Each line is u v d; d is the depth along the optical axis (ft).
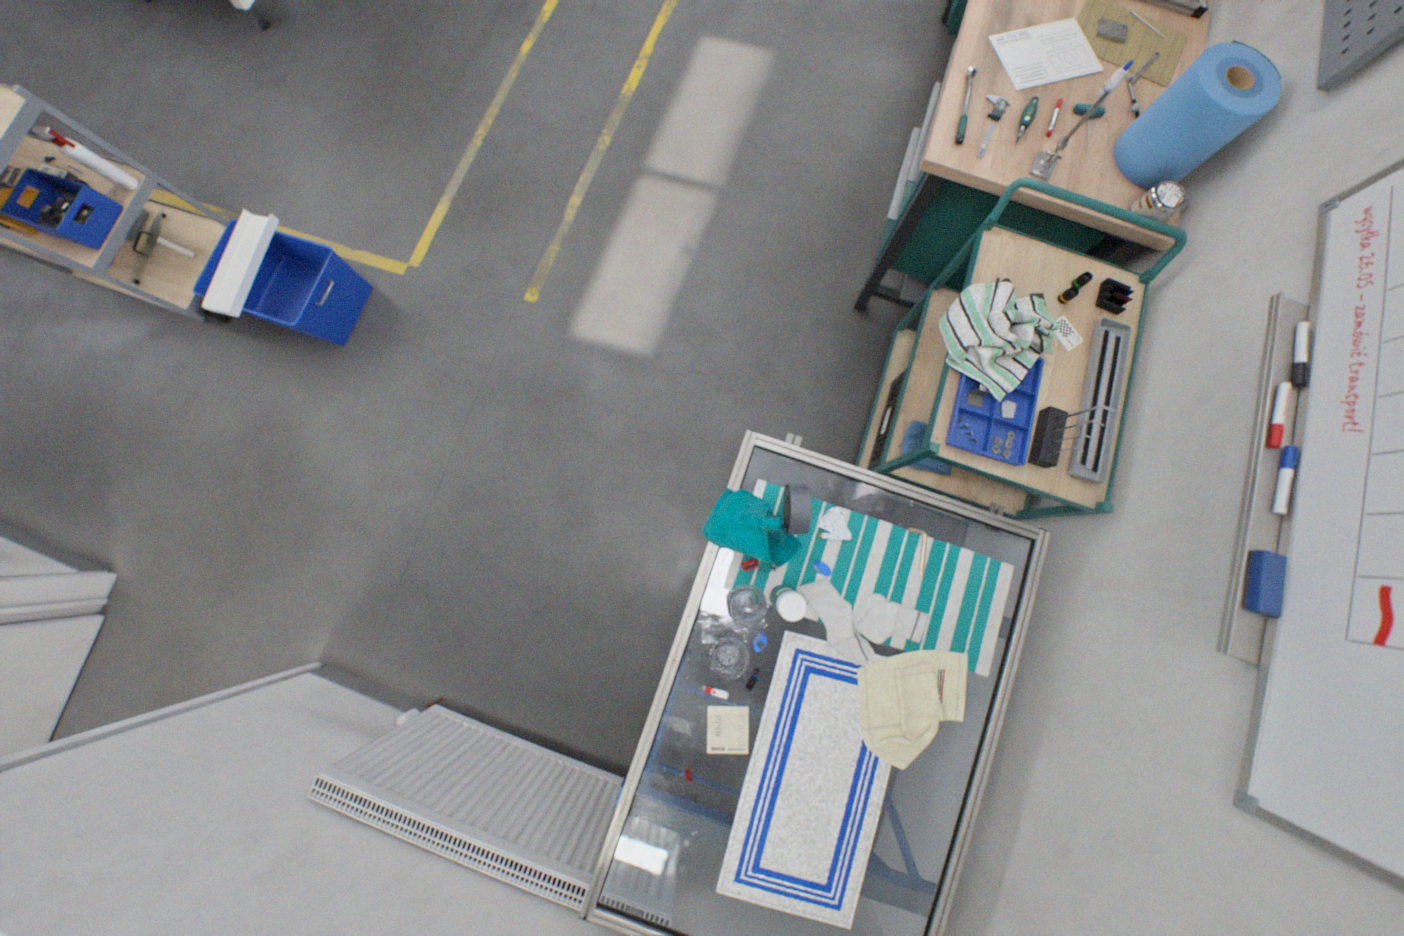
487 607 6.208
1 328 6.848
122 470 6.496
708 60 7.493
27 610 5.405
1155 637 2.999
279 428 6.582
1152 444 3.534
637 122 7.310
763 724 3.586
